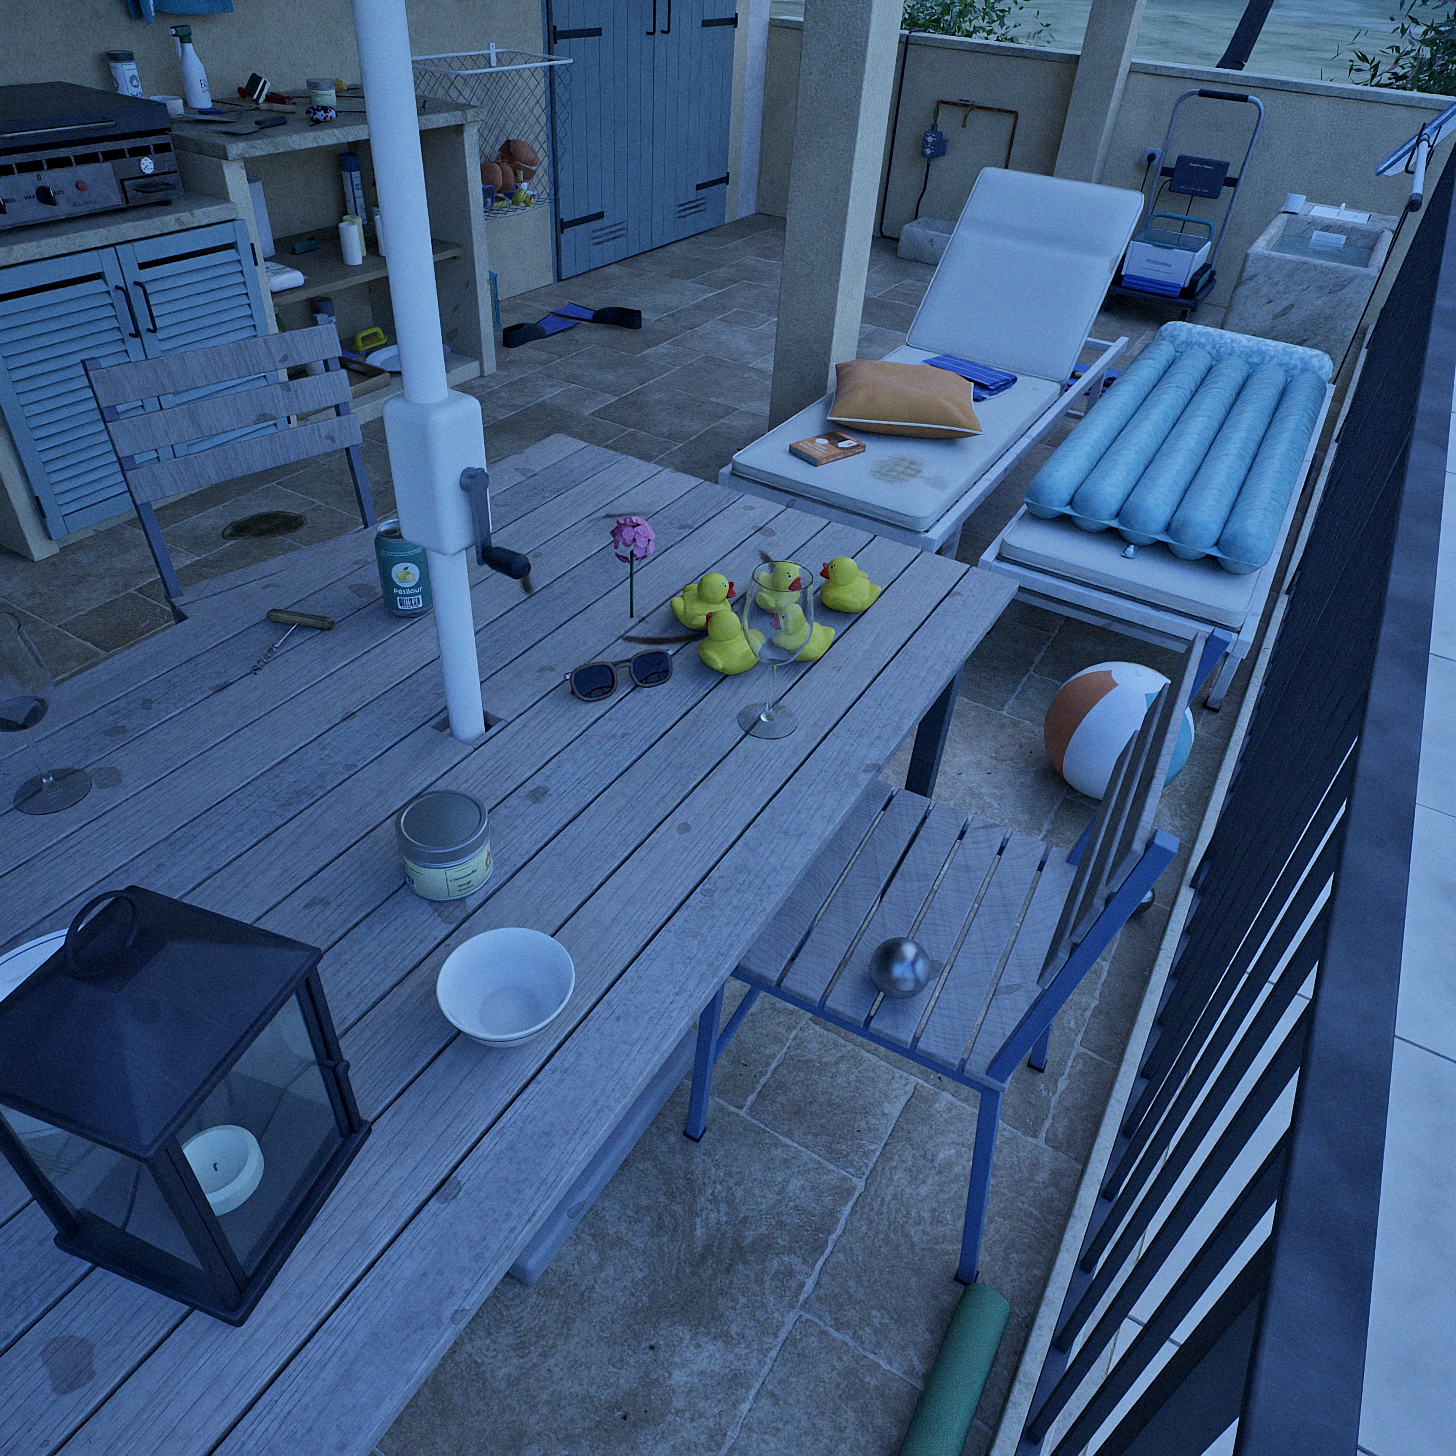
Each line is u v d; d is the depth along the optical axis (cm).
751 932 96.1
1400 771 78.7
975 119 549.6
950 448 282.3
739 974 130.4
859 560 152.4
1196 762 238.4
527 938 87.9
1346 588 156.9
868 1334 138.3
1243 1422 43.7
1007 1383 134.7
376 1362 66.5
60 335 258.9
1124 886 95.2
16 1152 63.6
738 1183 153.6
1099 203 338.4
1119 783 123.9
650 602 139.9
